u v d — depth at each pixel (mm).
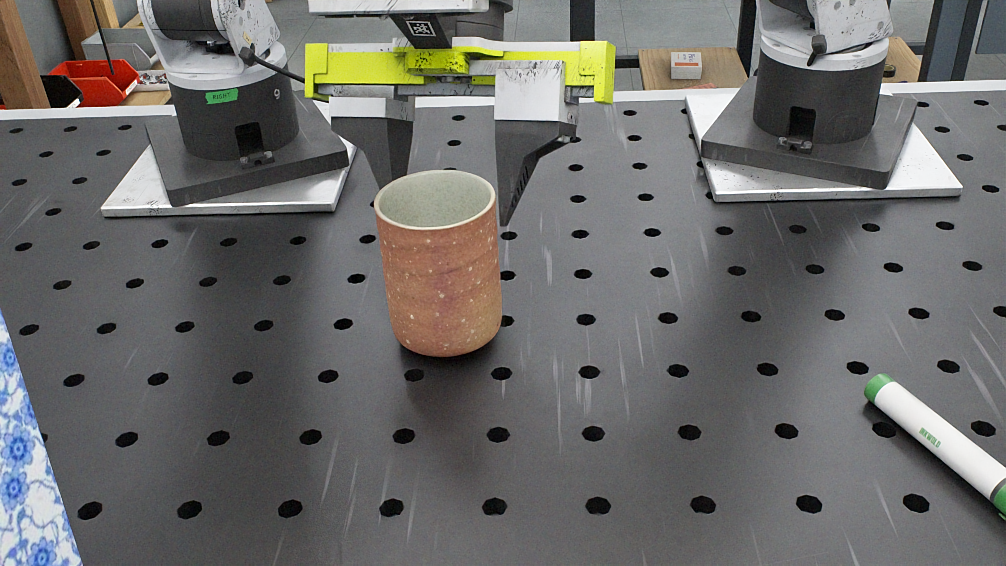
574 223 696
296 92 861
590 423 519
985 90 865
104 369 577
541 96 515
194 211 727
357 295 631
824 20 673
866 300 601
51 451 519
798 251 652
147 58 2779
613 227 689
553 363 563
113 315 624
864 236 664
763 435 505
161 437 524
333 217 719
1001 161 746
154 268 670
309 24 3685
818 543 444
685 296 613
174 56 734
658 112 850
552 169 768
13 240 711
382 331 597
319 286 642
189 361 580
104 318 622
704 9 3627
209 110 727
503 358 569
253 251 683
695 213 700
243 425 530
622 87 3039
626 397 535
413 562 445
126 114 906
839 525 452
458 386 549
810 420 513
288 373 566
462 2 454
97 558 456
